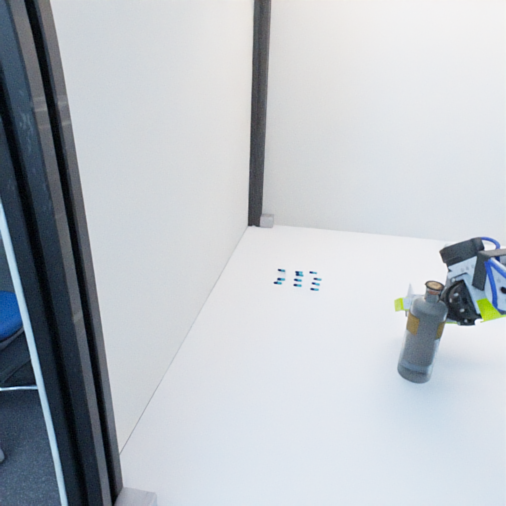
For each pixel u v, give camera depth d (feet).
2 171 0.946
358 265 3.541
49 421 1.276
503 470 1.806
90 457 1.311
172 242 2.138
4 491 4.695
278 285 3.175
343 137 3.890
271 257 3.629
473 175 3.820
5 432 5.359
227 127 3.027
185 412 2.011
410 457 1.828
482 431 1.978
